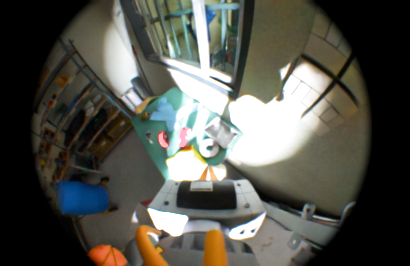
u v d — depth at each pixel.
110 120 1.187
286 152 0.299
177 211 0.085
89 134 0.980
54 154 0.578
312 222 0.070
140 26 0.461
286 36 0.094
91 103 0.953
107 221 0.842
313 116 0.130
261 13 0.089
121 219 0.902
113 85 1.219
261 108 0.278
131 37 0.564
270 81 0.194
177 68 0.500
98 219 0.824
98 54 0.725
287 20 0.068
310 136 0.179
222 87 0.367
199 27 0.218
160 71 0.699
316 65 0.078
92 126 1.055
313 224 0.064
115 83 1.228
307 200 0.311
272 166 0.443
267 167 0.495
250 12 0.103
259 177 0.709
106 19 0.448
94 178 1.245
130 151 1.462
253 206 0.083
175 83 0.660
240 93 0.305
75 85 0.670
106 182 1.209
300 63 0.097
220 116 0.516
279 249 0.490
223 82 0.381
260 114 0.299
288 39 0.095
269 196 0.861
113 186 1.175
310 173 0.232
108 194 1.101
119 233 0.762
